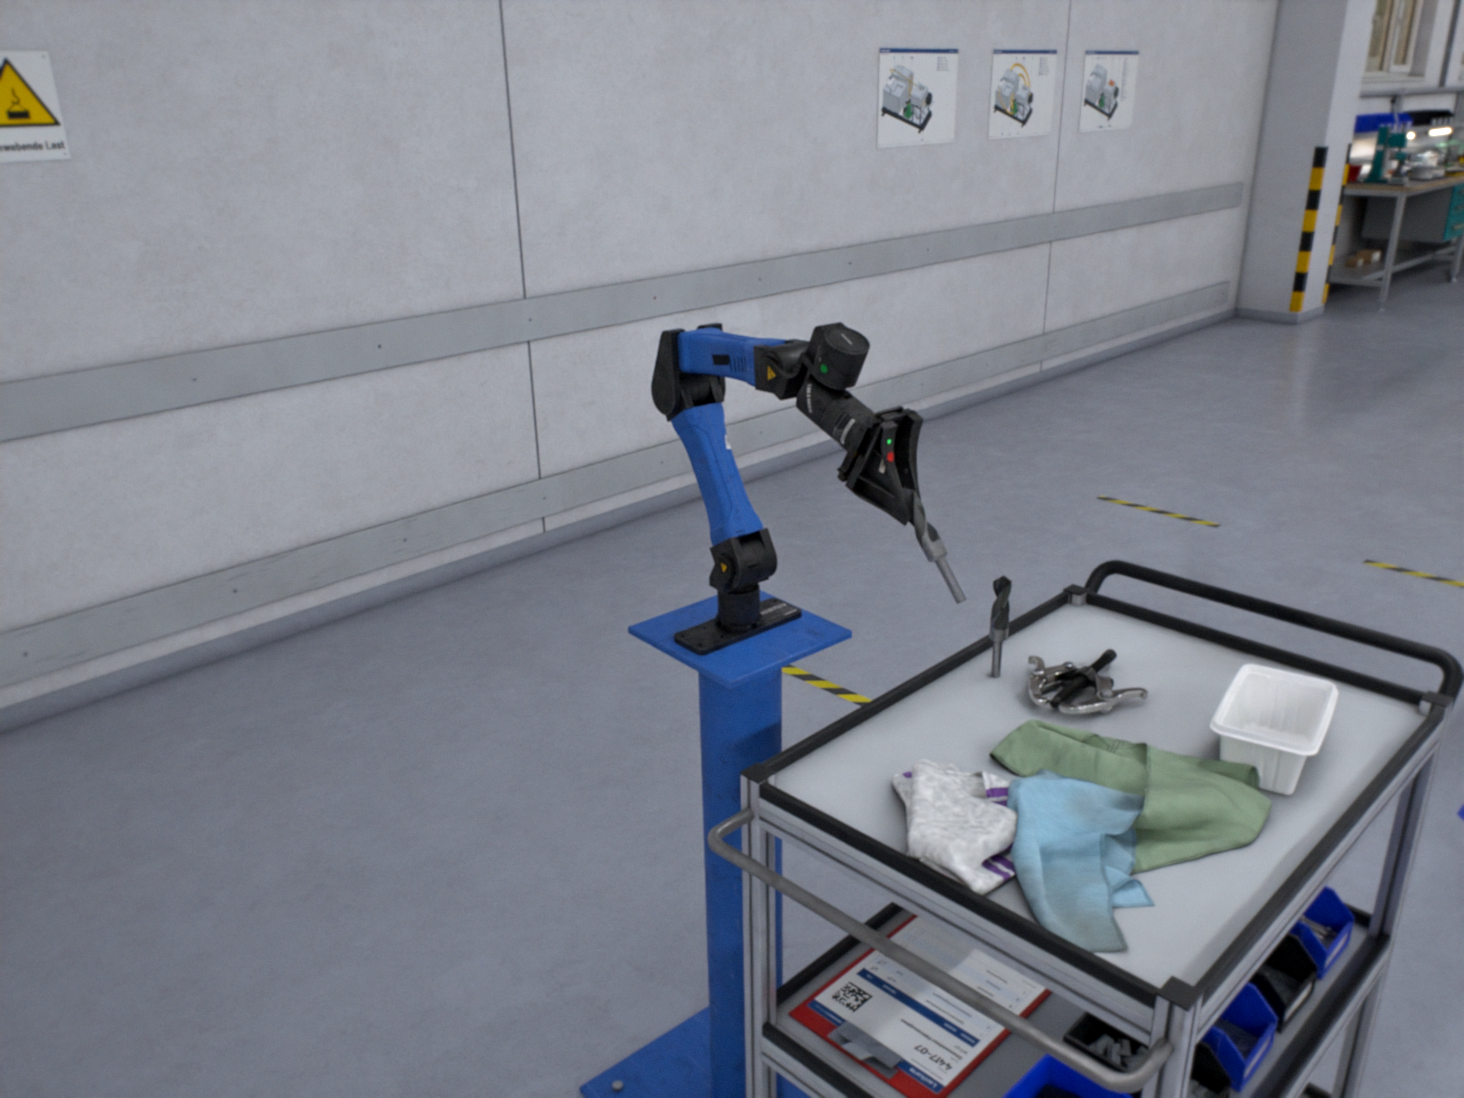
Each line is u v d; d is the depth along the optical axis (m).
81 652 3.401
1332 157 8.089
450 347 4.016
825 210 5.219
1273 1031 1.460
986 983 1.574
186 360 3.404
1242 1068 1.391
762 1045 1.504
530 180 4.098
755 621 1.705
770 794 1.349
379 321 3.826
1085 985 1.093
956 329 6.175
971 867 1.209
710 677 1.609
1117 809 1.299
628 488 4.768
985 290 6.276
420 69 3.709
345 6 3.493
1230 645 1.701
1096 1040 1.475
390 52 3.626
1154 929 1.144
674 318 4.740
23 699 3.339
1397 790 1.411
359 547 3.960
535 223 4.157
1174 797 1.271
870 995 1.557
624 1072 2.122
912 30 5.331
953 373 6.223
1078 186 6.680
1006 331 6.525
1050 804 1.280
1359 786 1.367
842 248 5.335
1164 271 7.704
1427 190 8.832
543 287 4.250
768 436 5.298
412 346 3.912
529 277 4.196
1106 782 1.357
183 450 3.483
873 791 1.374
